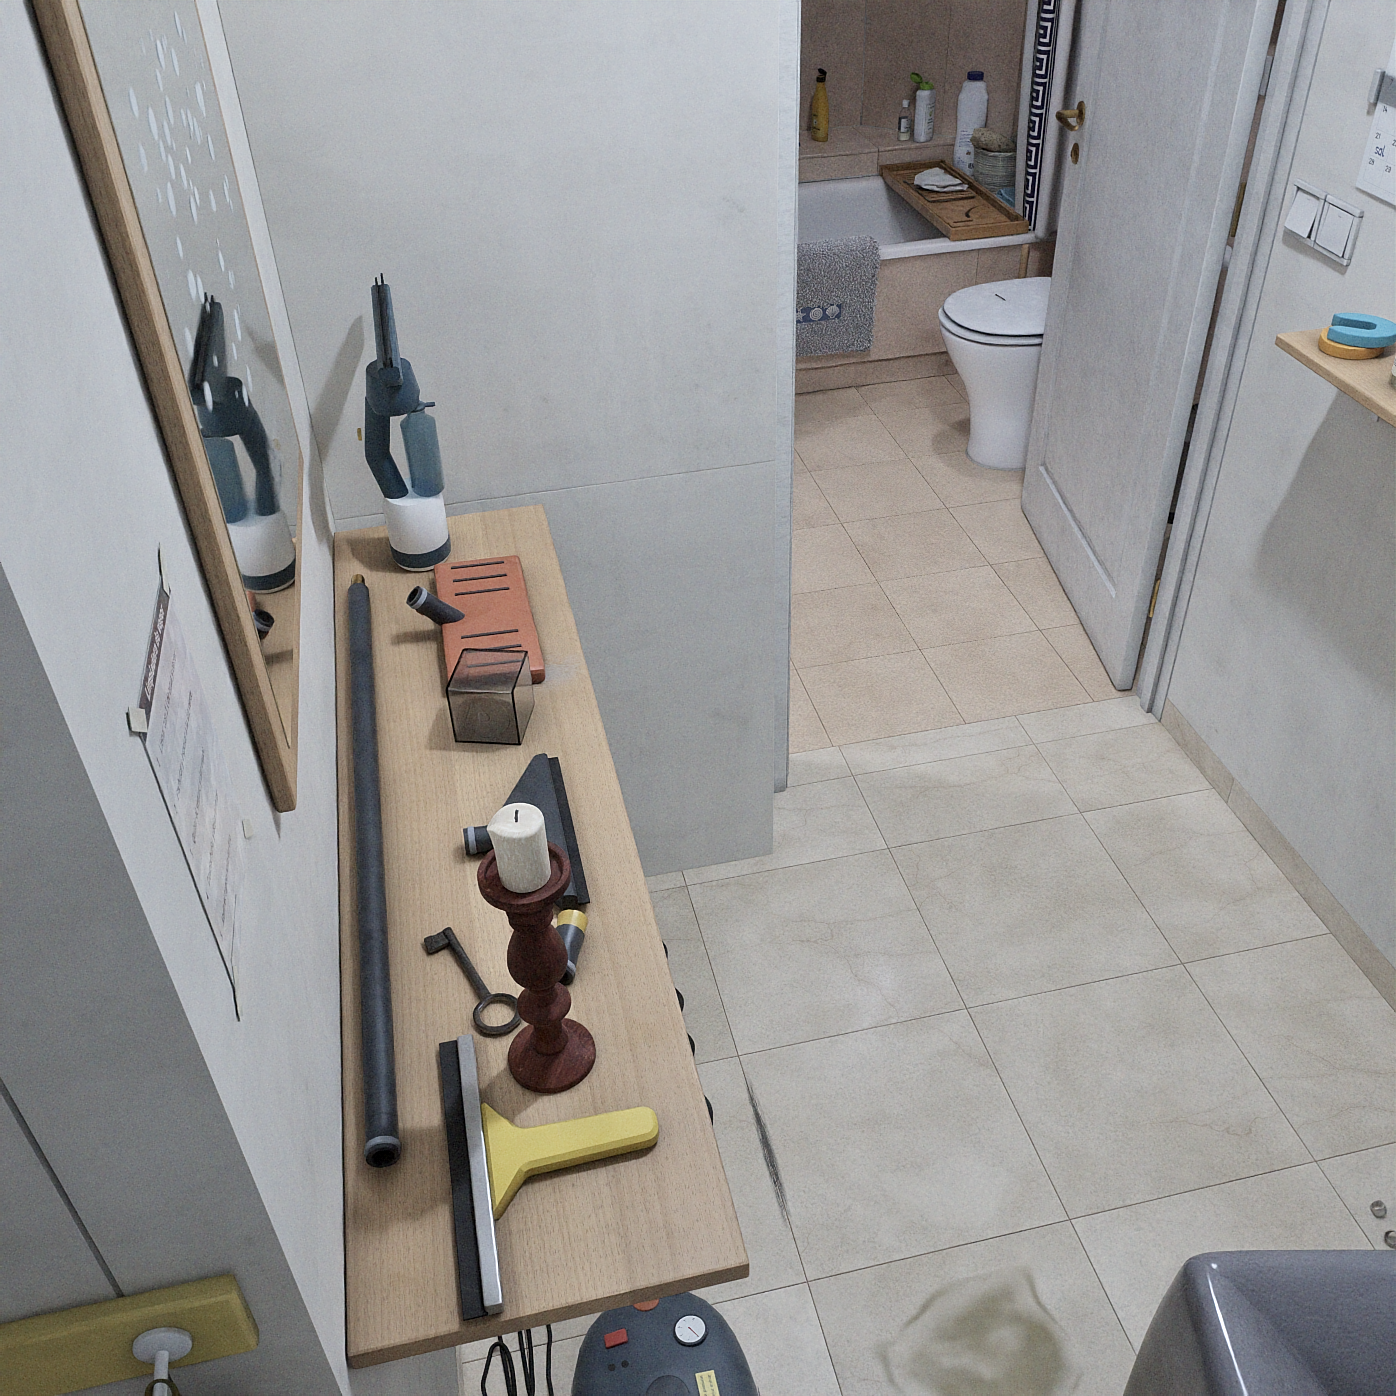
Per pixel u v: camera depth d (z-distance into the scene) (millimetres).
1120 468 2822
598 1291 989
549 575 1778
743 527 2108
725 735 2358
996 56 4329
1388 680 2112
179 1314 797
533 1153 1063
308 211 1682
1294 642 2339
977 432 3738
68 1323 786
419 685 1592
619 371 1904
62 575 587
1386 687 2120
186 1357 826
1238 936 2366
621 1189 1055
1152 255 2579
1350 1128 2053
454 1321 974
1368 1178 1985
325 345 1788
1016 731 2837
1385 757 2149
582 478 1993
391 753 1493
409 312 1787
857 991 2293
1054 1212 1957
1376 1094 2100
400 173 1680
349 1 1555
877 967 2334
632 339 1880
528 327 1836
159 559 781
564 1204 1046
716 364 1931
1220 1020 2224
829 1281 1883
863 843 2580
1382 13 1899
